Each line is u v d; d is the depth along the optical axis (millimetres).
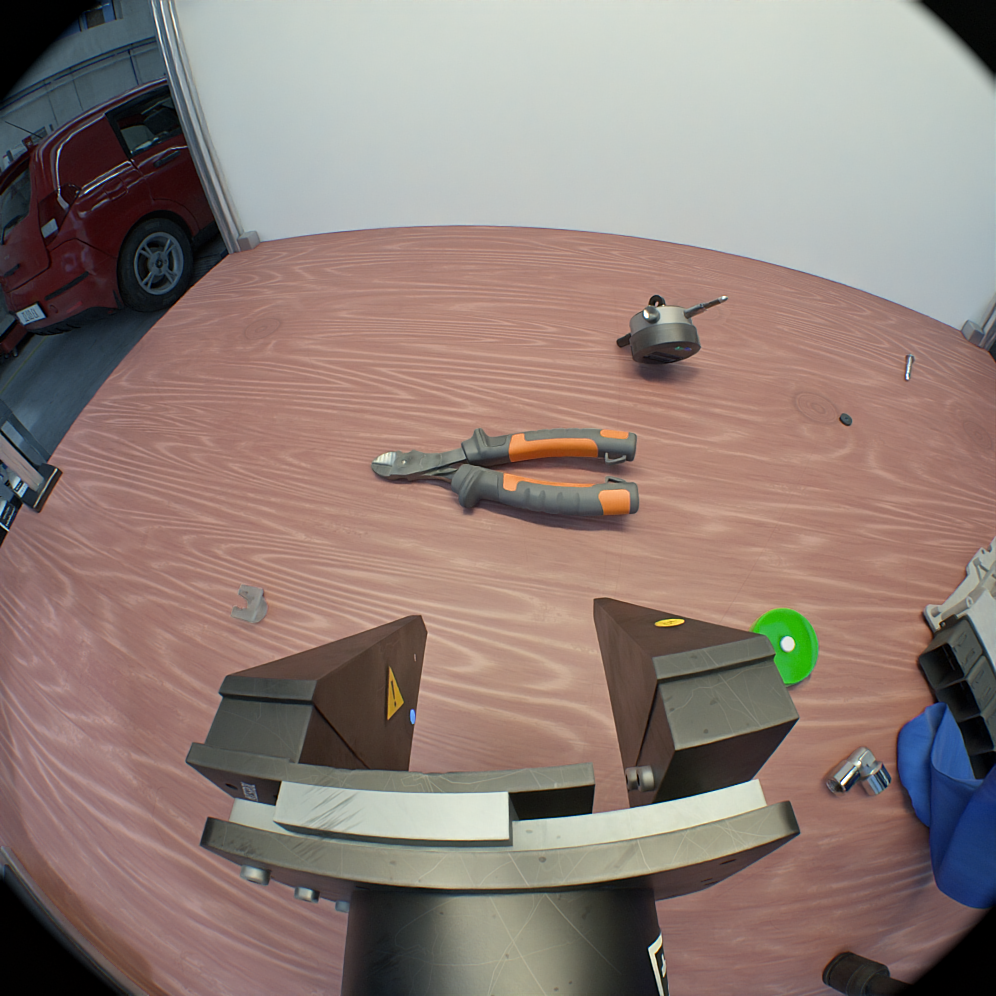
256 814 60
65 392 1772
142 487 338
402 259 528
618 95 382
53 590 276
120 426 394
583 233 548
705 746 65
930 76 193
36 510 325
